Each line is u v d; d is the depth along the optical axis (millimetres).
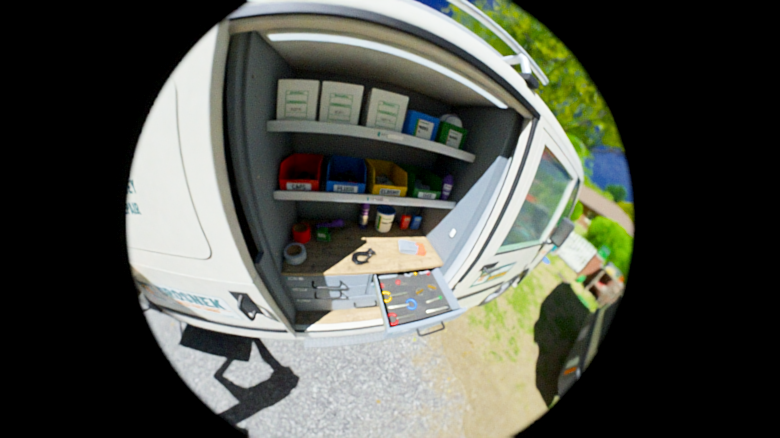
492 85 296
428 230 1051
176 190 189
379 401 768
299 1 119
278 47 271
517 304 1690
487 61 254
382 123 529
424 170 916
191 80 108
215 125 186
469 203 700
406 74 480
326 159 809
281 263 643
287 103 407
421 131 602
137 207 143
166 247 229
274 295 573
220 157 226
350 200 644
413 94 695
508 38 244
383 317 613
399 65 408
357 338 947
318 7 134
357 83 614
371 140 805
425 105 740
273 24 141
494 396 734
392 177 876
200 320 469
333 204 981
